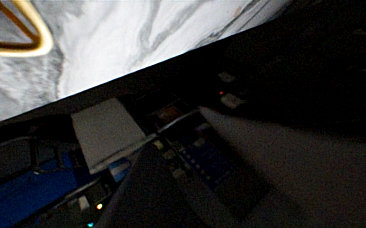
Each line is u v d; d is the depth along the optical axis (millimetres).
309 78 925
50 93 109
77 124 859
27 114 705
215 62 1351
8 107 99
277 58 983
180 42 145
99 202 1316
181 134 843
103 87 857
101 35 91
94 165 678
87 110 938
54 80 100
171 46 142
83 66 104
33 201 1010
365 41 619
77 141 1002
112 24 88
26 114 701
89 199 1268
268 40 943
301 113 1198
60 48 83
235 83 1115
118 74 134
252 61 1178
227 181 1160
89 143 763
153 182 58
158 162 72
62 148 961
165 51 144
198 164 1262
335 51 722
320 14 663
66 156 1238
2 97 90
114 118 878
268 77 1177
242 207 1036
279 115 1436
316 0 273
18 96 96
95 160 695
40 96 106
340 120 980
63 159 1220
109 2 77
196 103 985
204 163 1265
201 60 1331
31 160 588
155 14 99
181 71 1295
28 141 665
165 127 852
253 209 1014
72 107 858
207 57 1348
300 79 977
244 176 1180
